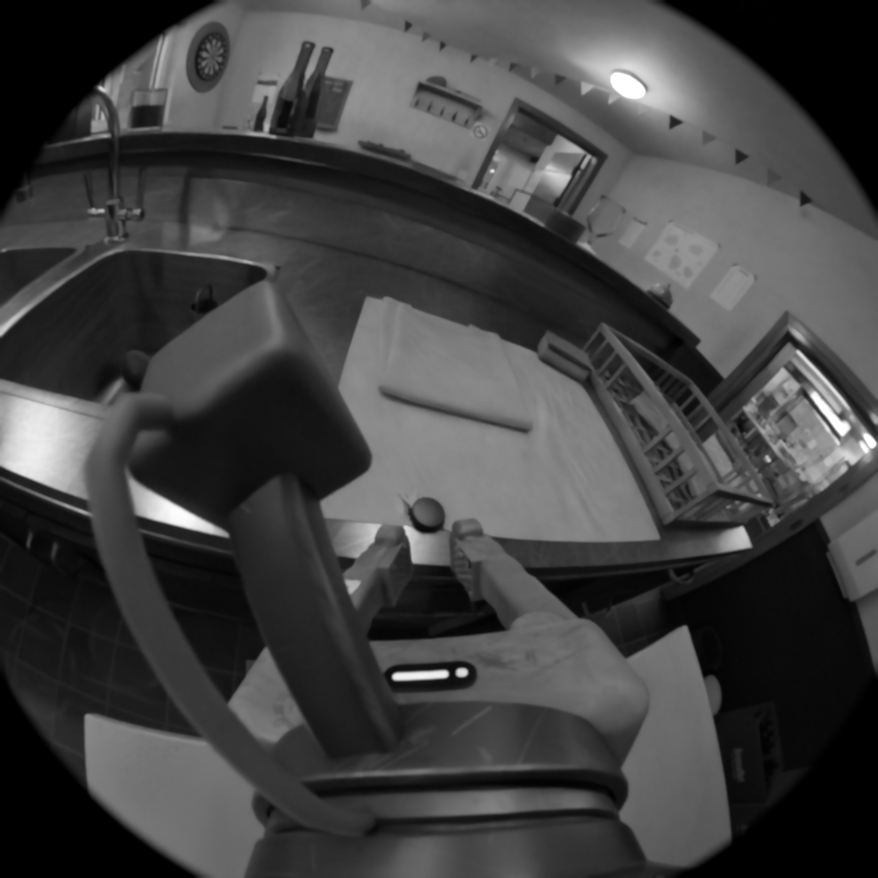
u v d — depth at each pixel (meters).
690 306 1.641
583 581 0.462
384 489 0.250
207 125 1.473
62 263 0.236
